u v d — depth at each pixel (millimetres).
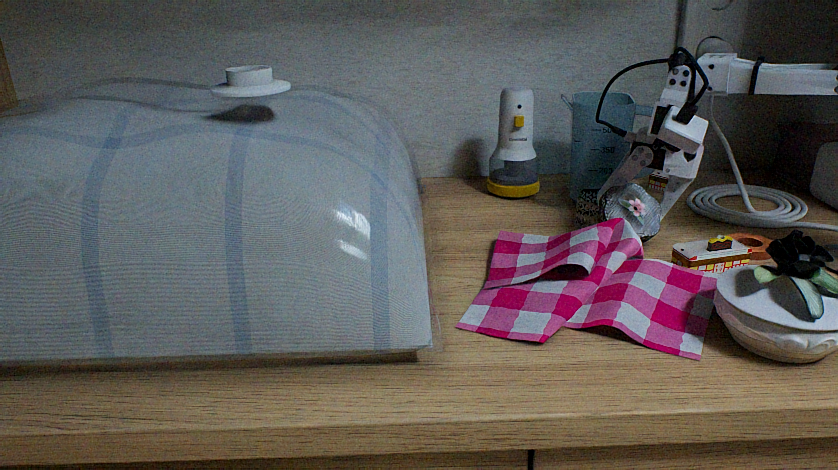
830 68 554
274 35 794
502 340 487
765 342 441
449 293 559
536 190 786
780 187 800
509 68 818
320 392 432
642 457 438
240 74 449
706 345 474
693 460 440
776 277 446
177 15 781
